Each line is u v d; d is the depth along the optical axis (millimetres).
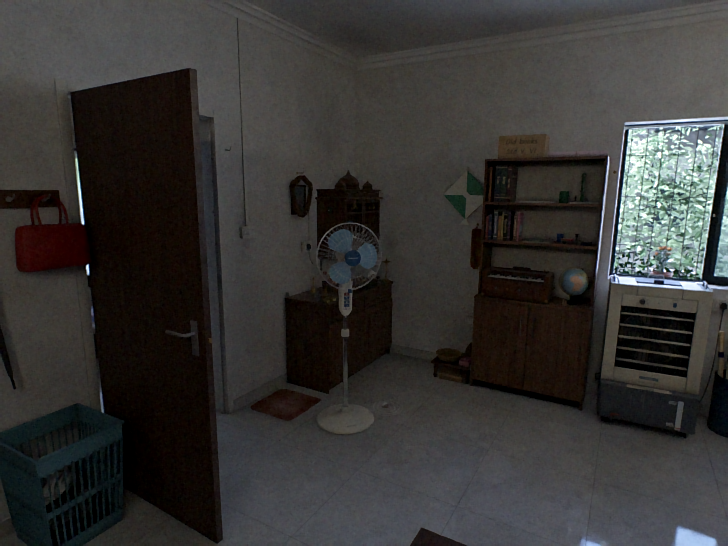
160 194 1905
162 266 1974
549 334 3399
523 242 3491
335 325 3586
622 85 3264
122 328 2224
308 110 3738
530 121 3605
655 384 3062
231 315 3223
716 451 2870
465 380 3838
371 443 2925
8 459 1960
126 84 1915
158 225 1945
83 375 2361
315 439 2965
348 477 2576
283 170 3546
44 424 2188
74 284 2277
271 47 3301
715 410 3082
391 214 4344
